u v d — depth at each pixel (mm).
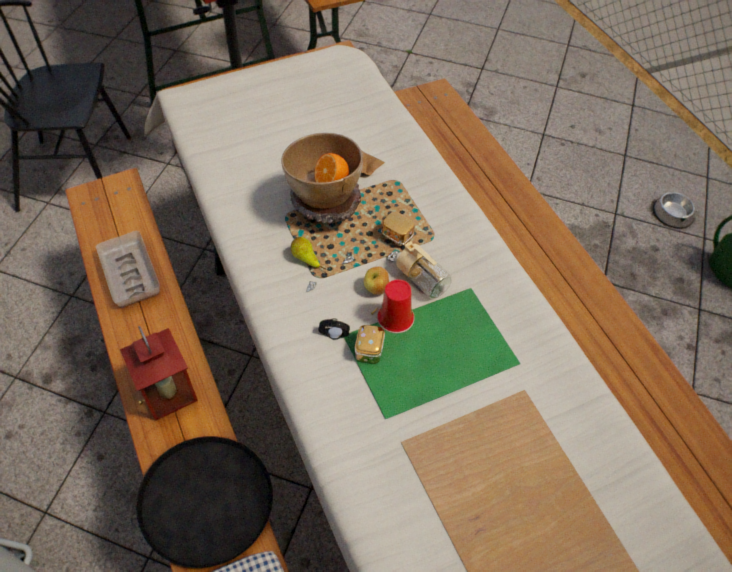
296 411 1652
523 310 1823
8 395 2524
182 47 3788
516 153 3300
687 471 1874
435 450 1598
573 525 1493
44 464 2368
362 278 1890
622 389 2027
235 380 2576
